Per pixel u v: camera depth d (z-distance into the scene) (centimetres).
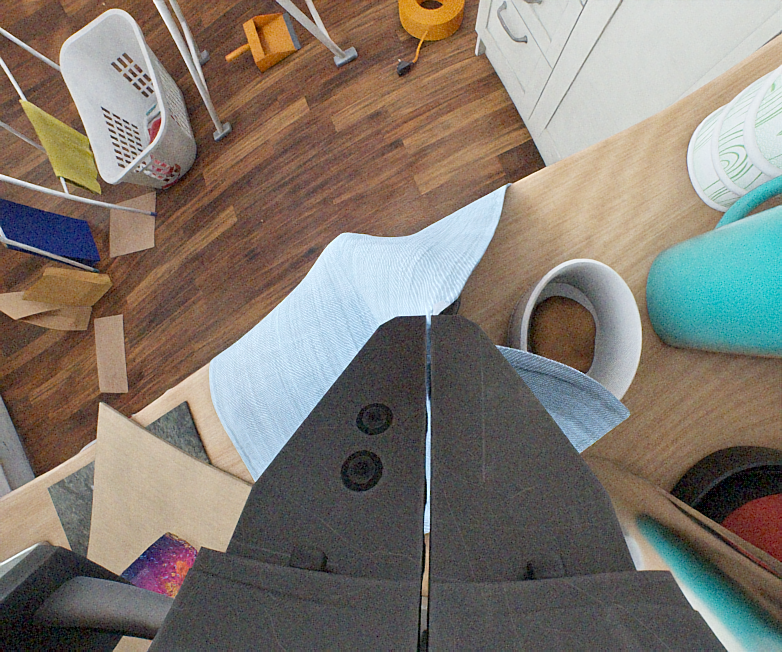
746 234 12.9
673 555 11.3
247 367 23.0
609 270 16.7
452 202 109.6
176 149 106.0
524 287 21.7
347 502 5.1
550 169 21.2
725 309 13.5
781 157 15.7
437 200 110.2
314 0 112.6
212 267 120.4
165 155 103.3
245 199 118.0
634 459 21.1
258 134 116.8
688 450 20.5
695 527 12.8
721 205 19.3
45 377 134.8
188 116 119.9
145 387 126.4
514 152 106.5
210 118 119.1
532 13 65.7
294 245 116.3
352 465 5.6
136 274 125.3
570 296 20.9
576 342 19.6
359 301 22.2
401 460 5.7
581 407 14.7
